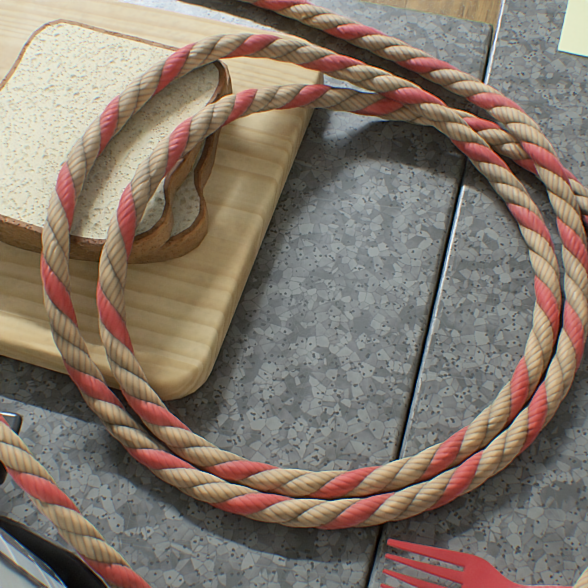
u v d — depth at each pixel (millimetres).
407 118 554
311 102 541
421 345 501
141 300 496
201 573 450
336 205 538
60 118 515
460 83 558
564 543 452
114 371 468
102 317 468
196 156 515
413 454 473
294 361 497
